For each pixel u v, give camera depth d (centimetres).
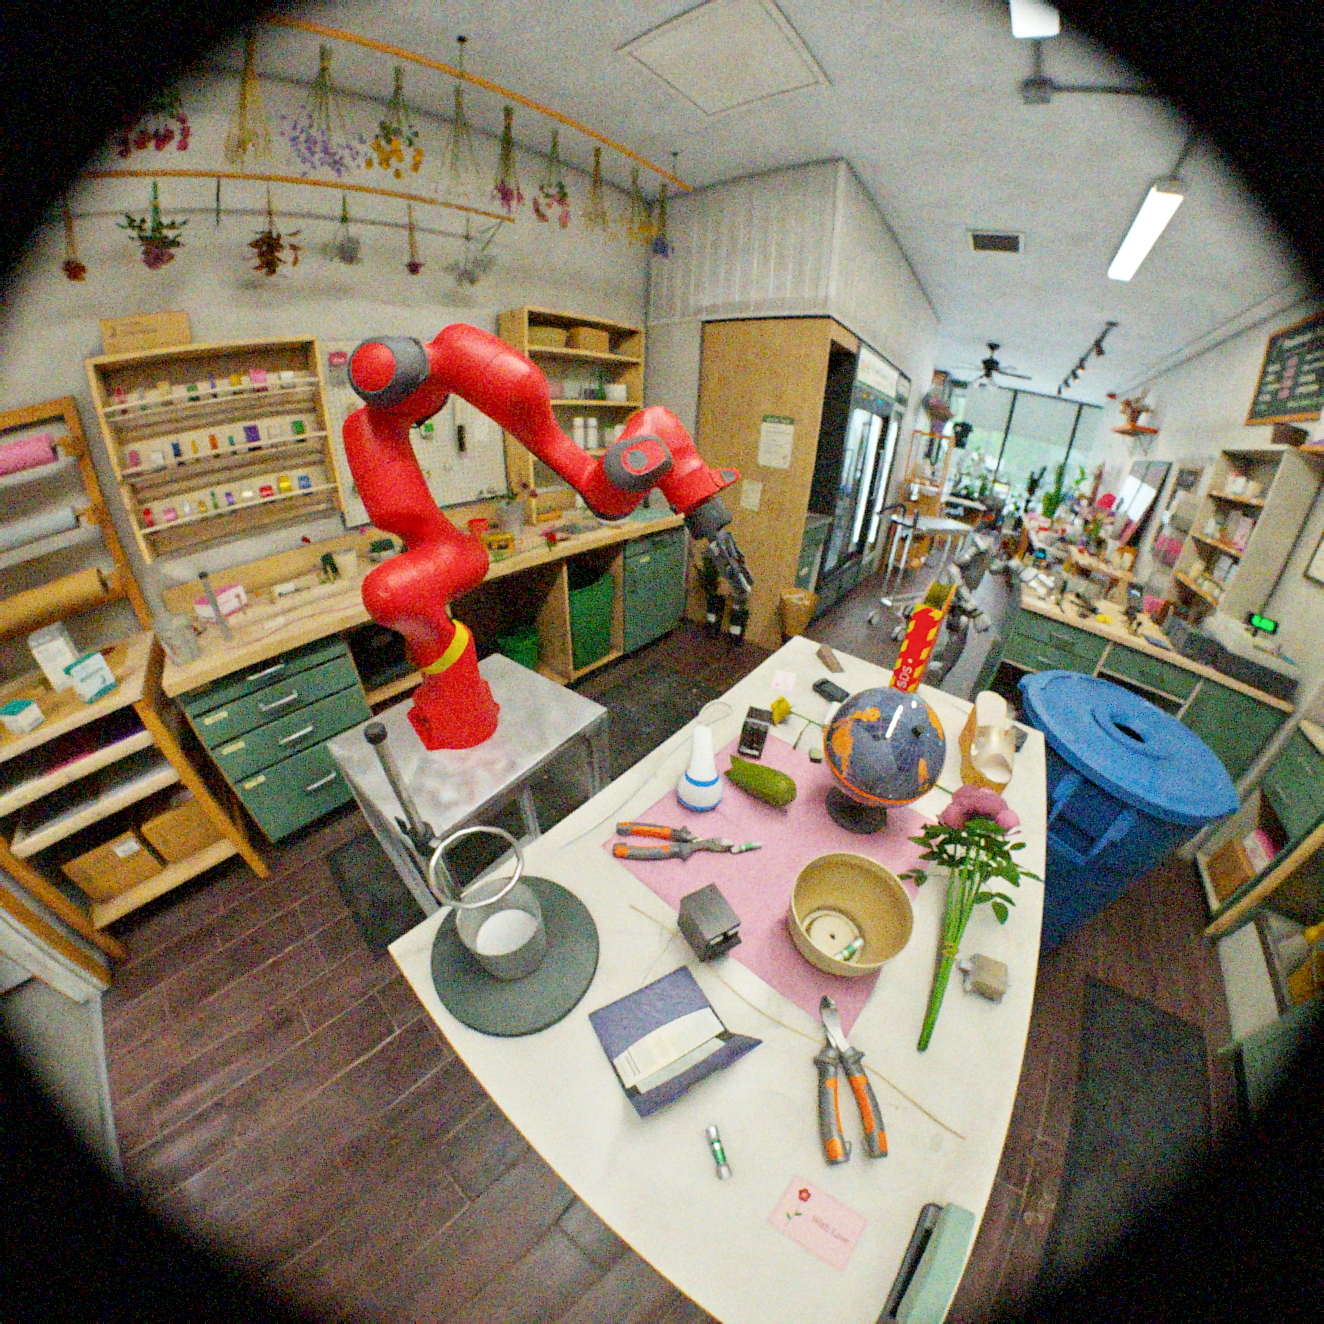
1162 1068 71.2
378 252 132.5
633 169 149.0
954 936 46.6
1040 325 303.4
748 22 74.0
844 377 242.9
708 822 71.1
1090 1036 87.0
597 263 210.9
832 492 280.4
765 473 252.9
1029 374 508.4
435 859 39.2
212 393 103.8
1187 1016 81.5
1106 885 88.3
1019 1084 81.3
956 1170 27.0
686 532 306.9
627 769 199.1
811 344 202.9
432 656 71.1
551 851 64.7
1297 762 88.0
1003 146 105.2
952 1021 41.3
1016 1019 39.9
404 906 131.4
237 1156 56.8
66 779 71.2
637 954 51.3
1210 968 92.1
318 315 128.2
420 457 185.3
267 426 124.9
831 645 312.1
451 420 189.3
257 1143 61.3
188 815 110.0
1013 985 43.8
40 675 85.7
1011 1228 50.9
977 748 78.2
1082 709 104.3
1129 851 79.8
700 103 118.3
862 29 69.4
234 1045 80.1
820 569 308.6
